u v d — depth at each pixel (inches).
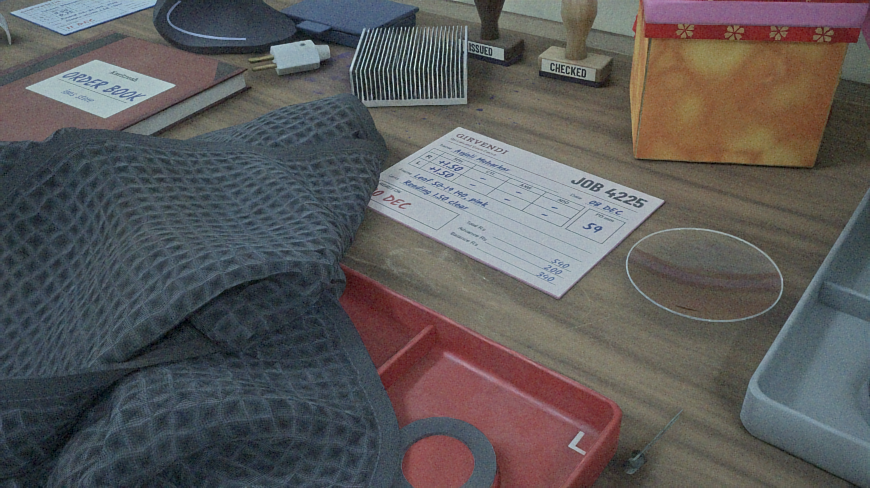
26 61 23.04
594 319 13.48
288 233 12.57
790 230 15.39
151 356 10.74
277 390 10.60
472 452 10.63
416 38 22.24
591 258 14.82
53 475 10.36
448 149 18.62
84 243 13.16
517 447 11.07
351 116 17.63
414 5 27.59
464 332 12.17
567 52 21.39
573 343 13.01
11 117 19.82
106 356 10.62
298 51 22.69
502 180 17.33
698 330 13.14
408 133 19.52
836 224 15.49
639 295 13.95
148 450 9.42
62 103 20.40
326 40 25.01
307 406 10.32
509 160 18.05
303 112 17.72
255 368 11.34
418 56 21.37
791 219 15.70
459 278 14.59
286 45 23.01
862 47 20.57
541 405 11.66
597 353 12.79
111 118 19.52
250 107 21.18
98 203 13.10
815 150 16.94
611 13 24.55
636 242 15.29
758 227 15.53
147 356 10.76
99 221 13.04
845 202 16.13
